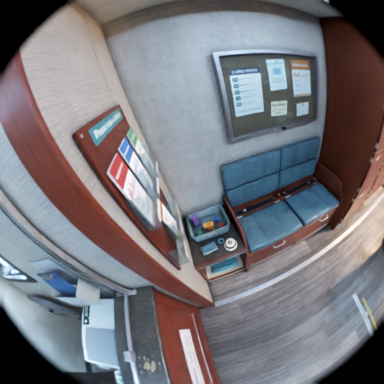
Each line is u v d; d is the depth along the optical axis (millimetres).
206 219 1274
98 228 276
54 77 155
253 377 544
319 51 621
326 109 953
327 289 906
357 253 979
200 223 1259
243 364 672
